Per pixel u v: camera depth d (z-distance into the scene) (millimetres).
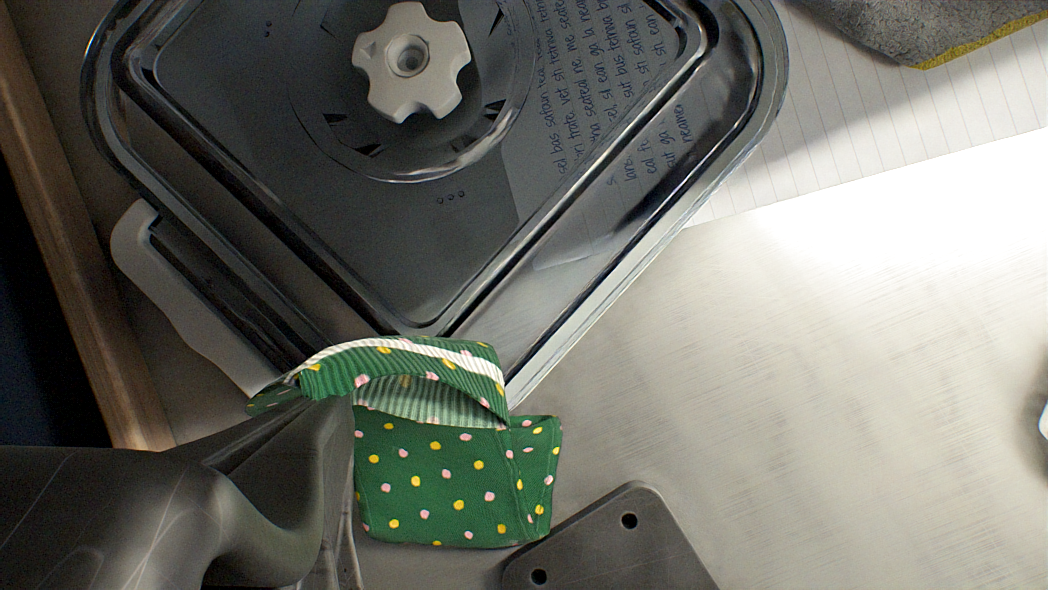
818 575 241
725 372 248
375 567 255
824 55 251
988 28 243
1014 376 240
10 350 270
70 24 278
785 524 243
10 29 274
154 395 262
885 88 248
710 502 246
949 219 244
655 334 251
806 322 247
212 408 264
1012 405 239
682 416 248
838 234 247
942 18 242
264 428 108
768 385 246
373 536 244
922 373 242
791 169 250
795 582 242
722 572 244
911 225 245
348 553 123
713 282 250
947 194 245
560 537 240
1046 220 242
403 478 239
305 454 93
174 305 260
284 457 92
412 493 239
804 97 251
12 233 298
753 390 247
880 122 248
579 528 239
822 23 252
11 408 259
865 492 242
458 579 252
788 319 247
